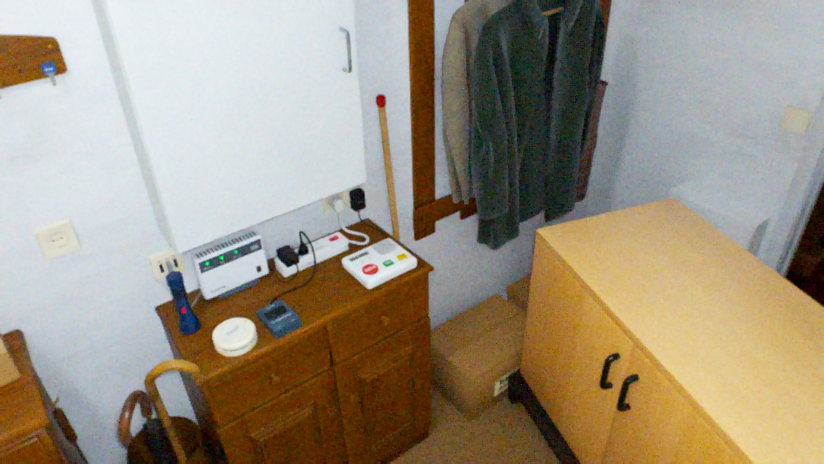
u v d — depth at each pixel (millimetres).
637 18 2231
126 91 1212
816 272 2888
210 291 1579
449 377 2225
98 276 1464
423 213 2053
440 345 2241
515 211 1920
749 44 1934
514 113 1706
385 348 1755
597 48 1811
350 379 1717
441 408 2274
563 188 2024
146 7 1135
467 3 1615
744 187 2130
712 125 2146
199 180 1367
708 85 2103
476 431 2182
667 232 1822
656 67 2243
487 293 2581
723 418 1242
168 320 1537
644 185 2486
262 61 1334
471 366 2150
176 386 1764
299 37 1364
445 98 1740
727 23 1967
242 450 1568
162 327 1645
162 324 1609
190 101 1273
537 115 1816
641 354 1450
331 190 1620
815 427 1212
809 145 1882
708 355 1394
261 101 1376
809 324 1469
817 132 1848
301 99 1439
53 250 1356
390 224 2026
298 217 1773
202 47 1237
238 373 1441
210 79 1279
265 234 1725
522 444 2130
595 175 2682
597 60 1824
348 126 1561
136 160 1399
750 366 1361
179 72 1231
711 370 1355
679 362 1379
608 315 1558
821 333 1441
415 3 1672
